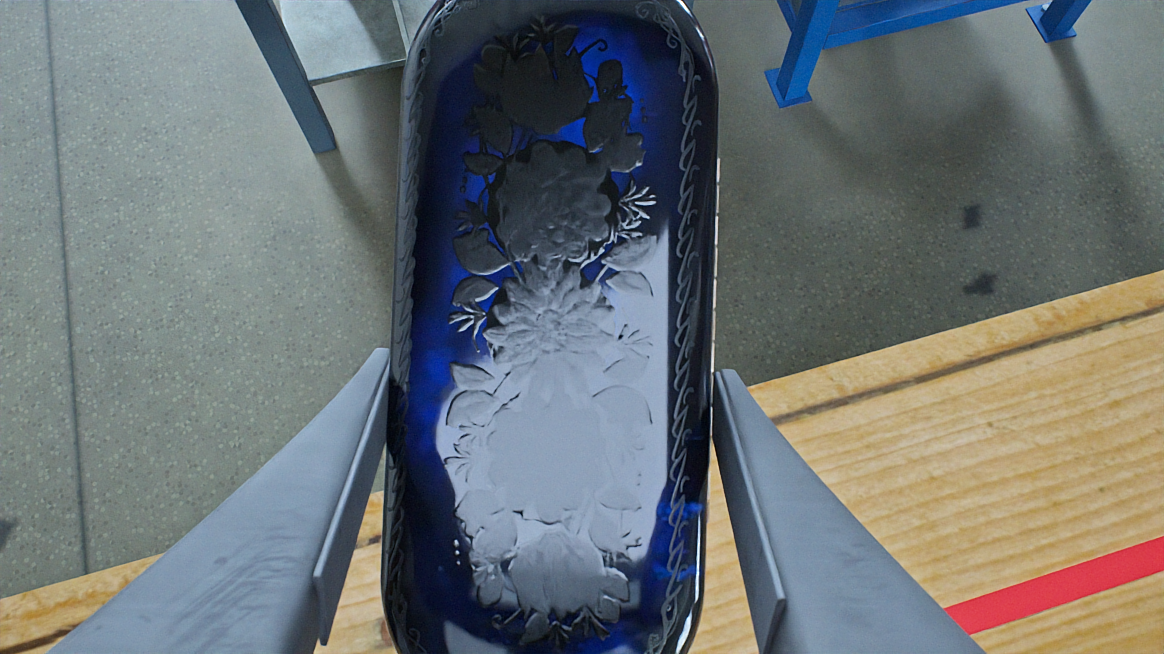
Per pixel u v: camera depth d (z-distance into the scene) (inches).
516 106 6.70
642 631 6.59
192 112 59.35
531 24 6.74
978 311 53.41
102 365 52.62
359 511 5.94
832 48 60.83
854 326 53.12
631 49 6.74
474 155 6.70
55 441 50.90
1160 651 17.65
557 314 6.64
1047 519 18.64
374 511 18.82
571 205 6.67
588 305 6.64
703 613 17.99
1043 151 57.60
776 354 52.49
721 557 18.40
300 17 54.57
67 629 17.99
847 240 55.30
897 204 56.23
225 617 4.59
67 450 50.70
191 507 49.40
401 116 6.89
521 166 6.68
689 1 54.47
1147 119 58.44
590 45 6.72
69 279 54.77
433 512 6.62
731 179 57.03
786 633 5.00
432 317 6.69
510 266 6.66
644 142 6.71
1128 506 18.72
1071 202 56.16
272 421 51.23
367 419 6.33
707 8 62.26
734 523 6.24
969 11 55.49
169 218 56.33
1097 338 20.15
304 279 54.63
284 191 57.00
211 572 4.86
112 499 49.61
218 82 60.25
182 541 5.08
